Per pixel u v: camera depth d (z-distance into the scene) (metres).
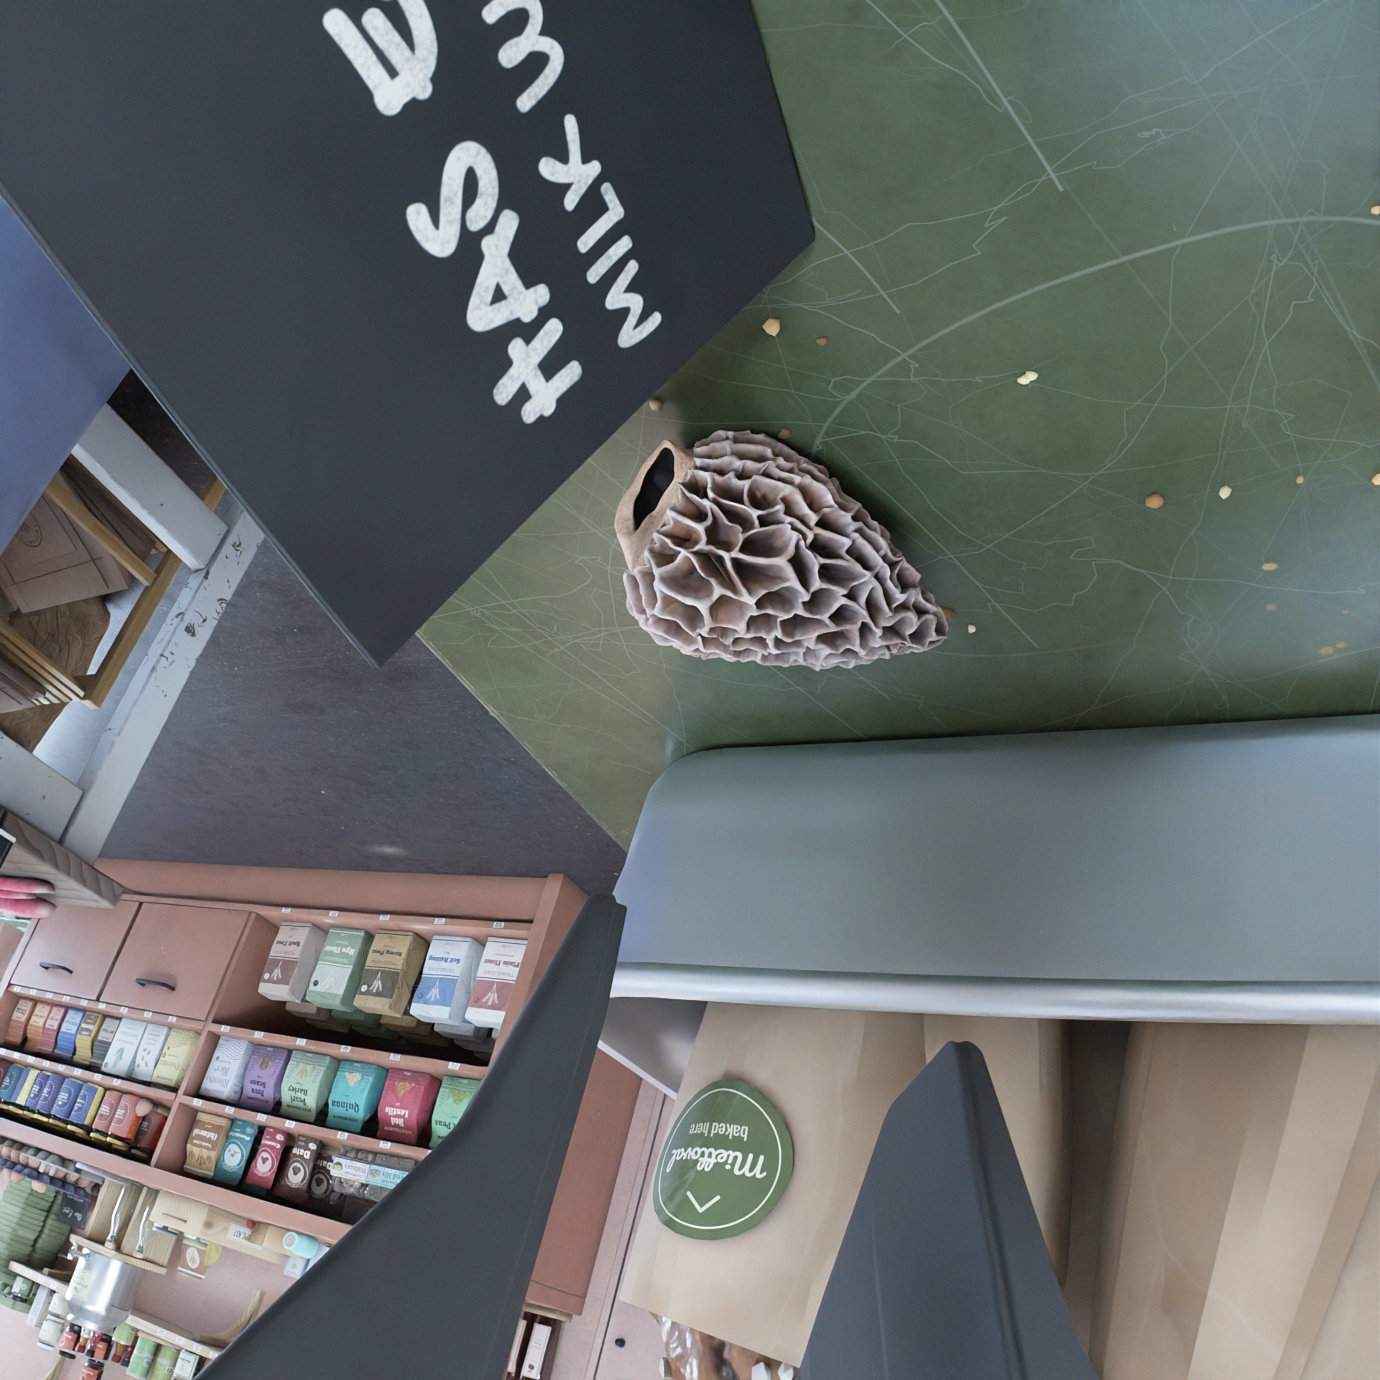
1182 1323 0.184
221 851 3.337
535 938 2.743
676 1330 0.237
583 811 2.507
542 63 0.117
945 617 0.226
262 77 0.096
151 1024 3.200
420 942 3.014
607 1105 2.920
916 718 0.259
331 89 0.101
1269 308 0.153
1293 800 0.211
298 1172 2.717
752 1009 0.254
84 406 0.788
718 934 0.249
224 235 0.100
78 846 1.226
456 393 0.127
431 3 0.105
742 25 0.135
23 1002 3.515
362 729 2.426
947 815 0.243
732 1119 0.237
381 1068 2.807
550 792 2.466
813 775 0.265
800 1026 0.246
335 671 2.241
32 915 1.255
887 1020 0.243
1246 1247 0.185
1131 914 0.212
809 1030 0.245
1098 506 0.193
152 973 3.246
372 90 0.104
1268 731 0.223
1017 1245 0.083
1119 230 0.149
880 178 0.152
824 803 0.259
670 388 0.194
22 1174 3.122
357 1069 2.813
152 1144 3.096
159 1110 3.125
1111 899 0.215
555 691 0.285
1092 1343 0.205
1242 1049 0.208
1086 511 0.195
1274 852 0.206
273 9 0.094
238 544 1.459
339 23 0.099
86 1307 2.807
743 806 0.268
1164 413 0.173
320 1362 0.055
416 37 0.105
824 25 0.135
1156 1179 0.206
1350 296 0.148
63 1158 3.116
